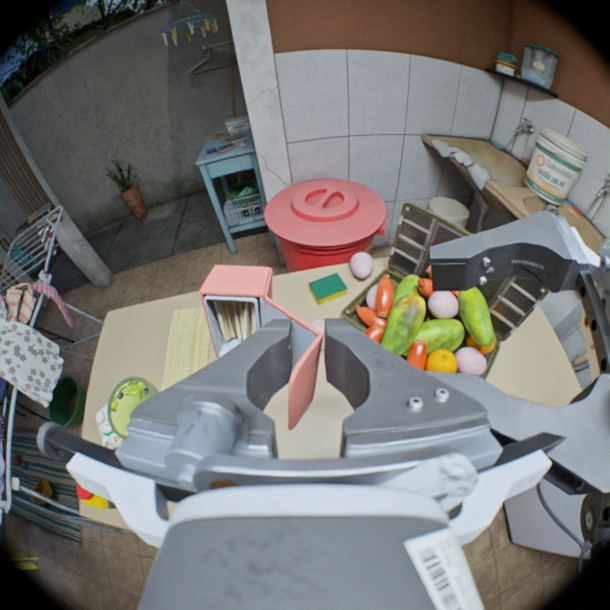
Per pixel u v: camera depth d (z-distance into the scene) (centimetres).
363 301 57.2
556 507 39.4
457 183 138.9
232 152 127.2
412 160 123.7
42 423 112.0
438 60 74.7
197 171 241.5
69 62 94.8
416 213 48.9
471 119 101.1
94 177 204.4
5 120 51.7
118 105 155.2
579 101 41.7
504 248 9.9
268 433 5.5
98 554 64.2
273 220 106.4
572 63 32.3
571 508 32.6
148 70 139.3
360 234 96.1
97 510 32.2
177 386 7.1
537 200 75.3
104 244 231.4
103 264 180.3
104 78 126.9
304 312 59.6
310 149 112.8
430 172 131.1
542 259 9.1
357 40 69.6
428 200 148.8
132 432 5.2
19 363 43.0
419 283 47.5
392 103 95.6
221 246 197.0
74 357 145.8
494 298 43.0
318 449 41.6
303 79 83.3
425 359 43.3
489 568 53.0
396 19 59.7
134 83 144.3
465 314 42.7
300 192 111.4
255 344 10.1
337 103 94.5
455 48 68.2
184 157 224.3
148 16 95.0
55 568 45.8
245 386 7.3
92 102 140.3
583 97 38.3
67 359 145.1
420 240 52.0
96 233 252.2
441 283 12.3
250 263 181.1
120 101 152.9
